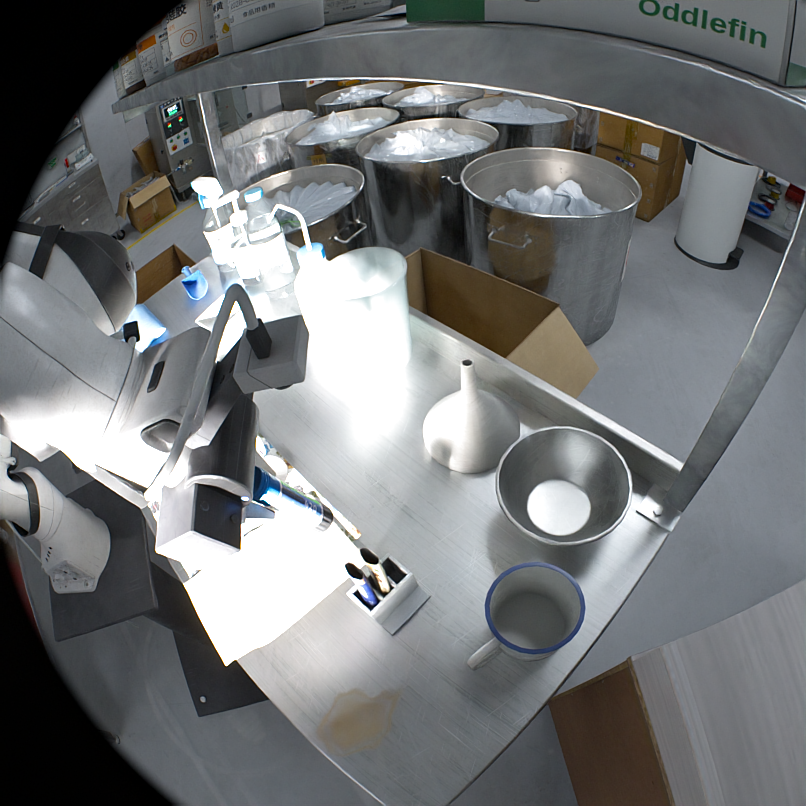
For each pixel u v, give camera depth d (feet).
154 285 5.525
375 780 1.095
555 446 1.782
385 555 1.481
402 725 1.237
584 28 0.346
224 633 1.364
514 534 1.693
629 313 6.576
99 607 1.750
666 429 5.306
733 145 0.312
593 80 0.349
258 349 0.673
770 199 7.984
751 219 7.682
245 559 1.563
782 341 1.016
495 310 5.007
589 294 5.392
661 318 6.532
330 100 9.277
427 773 1.128
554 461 1.806
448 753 1.180
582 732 2.081
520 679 1.354
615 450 1.679
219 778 2.630
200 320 2.395
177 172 9.314
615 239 4.935
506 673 1.368
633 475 1.846
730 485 4.819
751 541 4.377
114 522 2.120
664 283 7.080
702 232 7.114
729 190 6.303
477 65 0.406
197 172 9.876
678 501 1.695
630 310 6.619
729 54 0.276
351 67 0.502
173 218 9.436
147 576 1.942
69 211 6.995
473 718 1.265
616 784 1.511
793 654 1.184
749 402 1.204
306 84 11.703
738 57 0.272
